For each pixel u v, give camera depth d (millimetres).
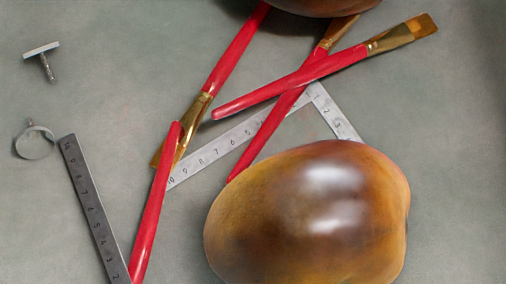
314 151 633
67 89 752
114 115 747
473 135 745
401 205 633
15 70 756
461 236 728
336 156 626
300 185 611
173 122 722
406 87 753
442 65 758
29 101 750
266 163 638
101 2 769
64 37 762
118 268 702
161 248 725
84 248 725
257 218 613
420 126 746
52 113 748
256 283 627
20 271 721
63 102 750
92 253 724
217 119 707
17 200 733
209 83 737
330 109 747
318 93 750
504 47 725
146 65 757
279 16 766
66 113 748
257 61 758
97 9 767
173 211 731
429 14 768
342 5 698
